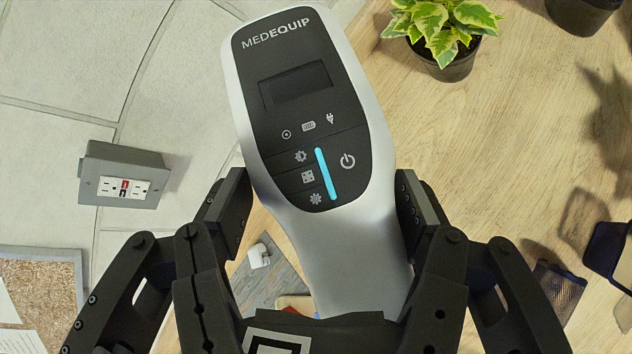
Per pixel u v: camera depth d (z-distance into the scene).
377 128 0.096
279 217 0.098
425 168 0.369
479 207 0.314
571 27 0.207
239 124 0.105
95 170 0.229
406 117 0.395
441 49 0.234
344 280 0.086
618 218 0.172
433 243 0.067
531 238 0.261
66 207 0.259
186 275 0.059
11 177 0.168
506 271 0.055
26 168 0.184
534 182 0.268
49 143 0.199
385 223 0.087
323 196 0.092
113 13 0.175
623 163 0.172
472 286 0.068
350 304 0.084
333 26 0.106
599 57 0.191
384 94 0.422
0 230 0.170
